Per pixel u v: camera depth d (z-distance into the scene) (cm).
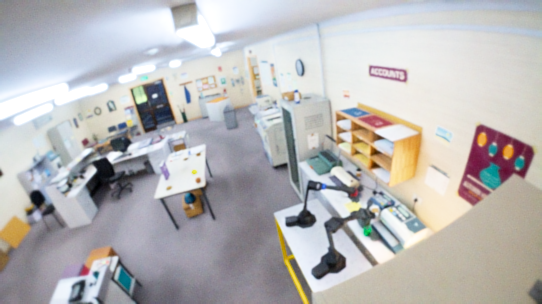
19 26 28.6
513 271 32.2
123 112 834.3
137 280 250.3
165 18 86.2
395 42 149.6
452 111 120.9
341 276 144.3
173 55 356.6
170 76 839.8
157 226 349.0
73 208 343.5
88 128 798.4
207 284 243.4
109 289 176.7
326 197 225.8
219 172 487.9
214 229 330.2
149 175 527.2
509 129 85.0
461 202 128.5
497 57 79.8
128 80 787.0
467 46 95.0
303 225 194.9
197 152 406.0
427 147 151.5
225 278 249.7
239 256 278.9
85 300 149.5
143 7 60.7
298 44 330.3
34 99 116.8
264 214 347.4
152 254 292.4
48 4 28.5
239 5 97.5
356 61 207.3
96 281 162.9
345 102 253.3
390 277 41.8
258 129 637.5
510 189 53.7
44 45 50.0
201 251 292.5
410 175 170.5
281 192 392.3
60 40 54.4
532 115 70.0
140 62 288.0
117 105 812.8
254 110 615.9
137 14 65.9
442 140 135.1
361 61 199.7
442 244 45.3
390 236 159.3
